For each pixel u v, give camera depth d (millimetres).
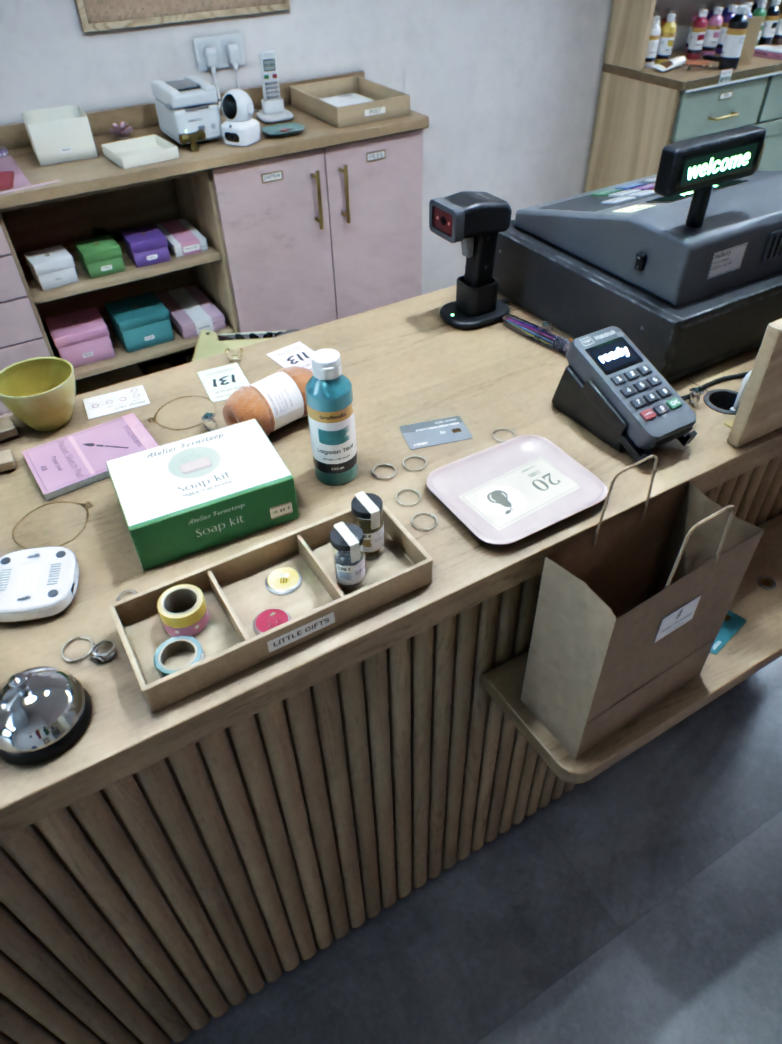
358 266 2400
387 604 735
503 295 1247
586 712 803
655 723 897
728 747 1612
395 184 2297
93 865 757
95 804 701
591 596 720
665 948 1320
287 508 818
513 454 903
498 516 820
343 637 705
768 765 1579
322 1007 1264
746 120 2914
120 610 703
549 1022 1240
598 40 2834
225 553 795
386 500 855
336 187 2202
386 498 857
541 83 2813
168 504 766
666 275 965
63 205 2196
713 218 973
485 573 764
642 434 864
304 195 2164
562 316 1127
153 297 2293
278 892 1046
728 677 945
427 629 827
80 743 626
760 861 1429
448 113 2685
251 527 811
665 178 878
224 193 2040
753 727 1648
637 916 1360
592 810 1513
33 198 1789
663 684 888
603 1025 1235
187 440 851
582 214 1060
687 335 974
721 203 1014
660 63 2767
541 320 1177
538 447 909
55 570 749
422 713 939
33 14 1914
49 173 1874
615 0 2752
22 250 2209
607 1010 1251
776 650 975
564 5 2676
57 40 1971
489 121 2791
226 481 792
